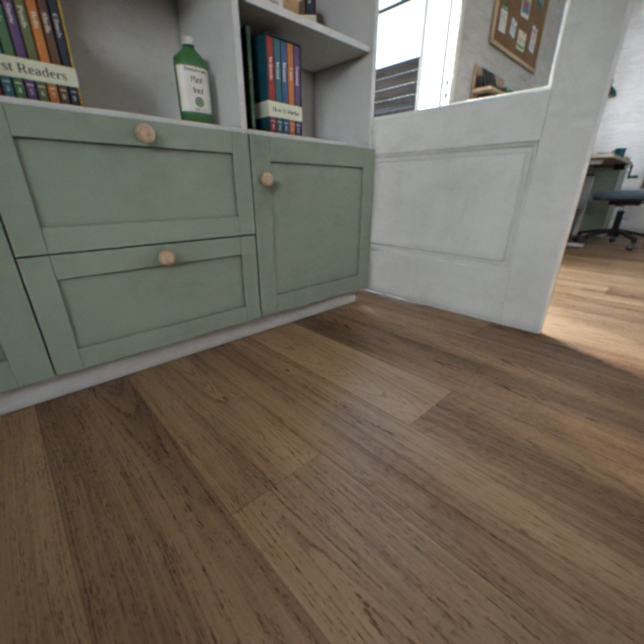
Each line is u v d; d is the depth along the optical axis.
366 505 0.522
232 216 0.903
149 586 0.415
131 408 0.753
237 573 0.429
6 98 0.571
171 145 0.747
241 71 0.824
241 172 0.877
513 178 1.054
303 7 1.026
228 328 1.061
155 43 0.924
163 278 0.824
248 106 0.918
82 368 0.750
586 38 0.853
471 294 1.248
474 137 1.101
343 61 1.174
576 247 2.865
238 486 0.555
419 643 0.363
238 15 0.784
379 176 1.404
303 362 0.955
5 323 0.638
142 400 0.781
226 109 0.889
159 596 0.405
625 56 3.629
